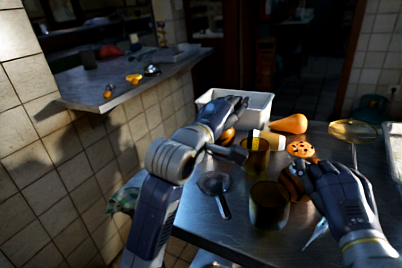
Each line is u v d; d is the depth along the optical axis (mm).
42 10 5809
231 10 2439
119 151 1341
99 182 1254
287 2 4180
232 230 504
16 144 880
